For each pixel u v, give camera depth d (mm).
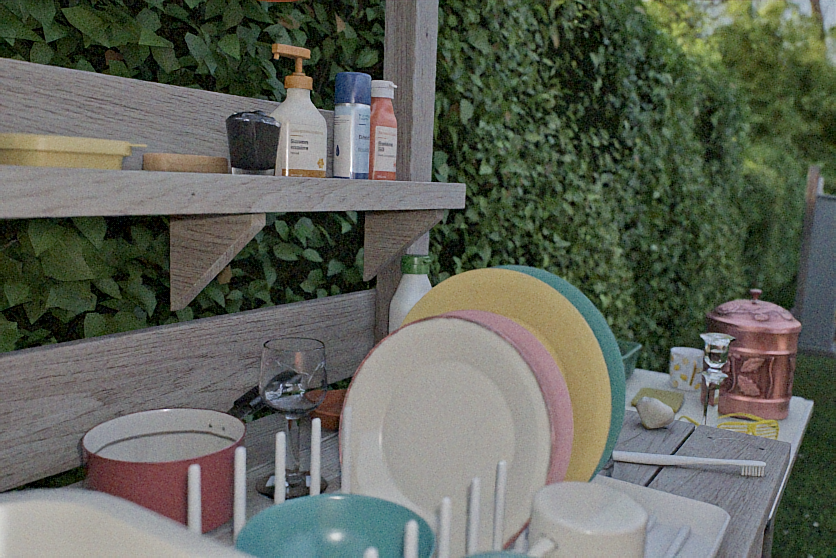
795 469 3046
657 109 3296
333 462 774
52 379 699
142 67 1040
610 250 2571
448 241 1812
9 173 492
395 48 1071
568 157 2305
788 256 8330
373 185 841
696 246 3826
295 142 825
